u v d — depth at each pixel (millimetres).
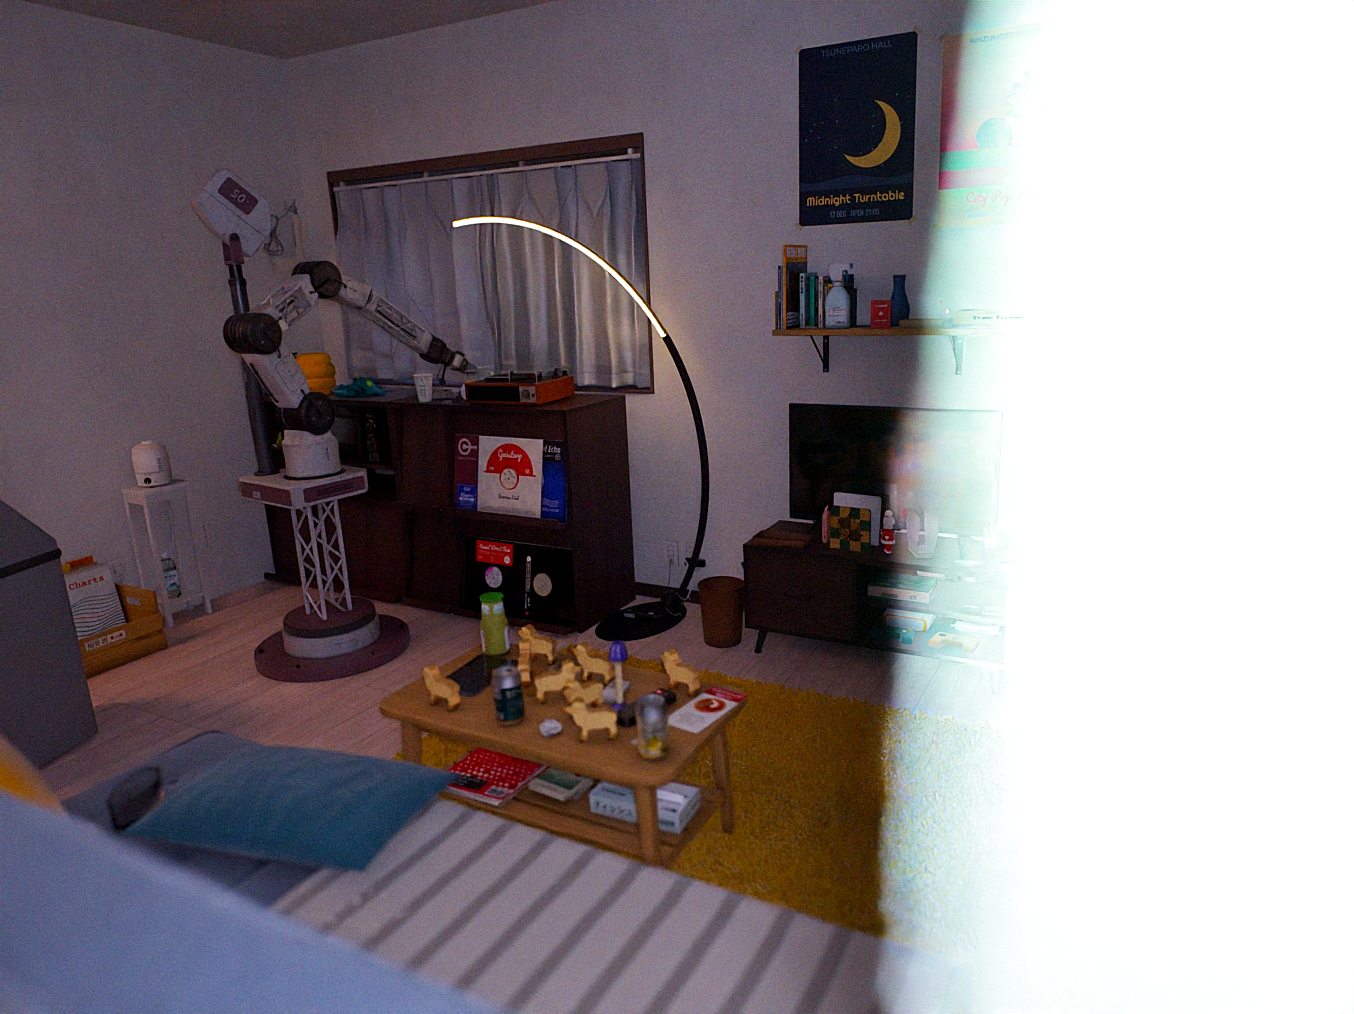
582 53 3449
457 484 3638
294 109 4219
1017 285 2914
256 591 4162
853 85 3006
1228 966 90
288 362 3079
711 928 1344
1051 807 100
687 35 3236
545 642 2298
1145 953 97
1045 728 98
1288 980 85
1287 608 84
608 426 3563
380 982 709
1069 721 97
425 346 3679
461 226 3932
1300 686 83
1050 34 2703
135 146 3607
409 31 3787
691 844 2183
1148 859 95
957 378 3073
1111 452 87
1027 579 93
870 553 3022
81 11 3362
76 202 3433
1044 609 94
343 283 3249
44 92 3304
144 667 3356
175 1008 721
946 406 3113
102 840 910
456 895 1437
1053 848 101
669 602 3487
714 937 1325
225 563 4122
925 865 2075
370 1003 693
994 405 3037
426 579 3866
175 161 3755
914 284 3067
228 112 3943
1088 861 99
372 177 4080
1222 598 88
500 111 3686
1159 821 94
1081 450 88
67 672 2720
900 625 3148
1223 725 89
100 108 3479
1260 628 86
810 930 1324
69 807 1732
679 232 3435
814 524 3226
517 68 3600
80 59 3401
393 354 4238
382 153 4031
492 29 3612
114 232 3565
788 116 3134
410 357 4267
